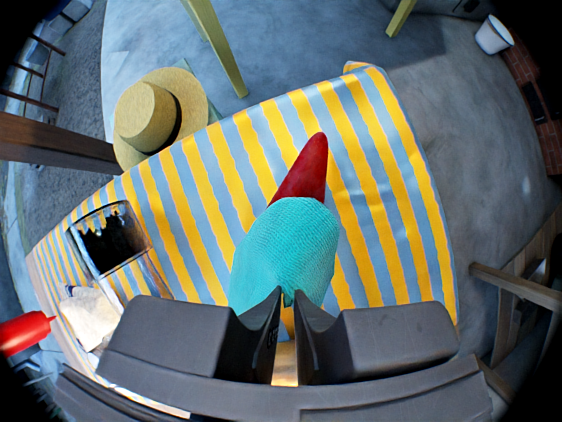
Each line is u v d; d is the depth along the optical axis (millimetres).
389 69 897
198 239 219
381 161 202
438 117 889
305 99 202
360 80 196
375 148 202
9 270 1230
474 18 751
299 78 936
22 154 347
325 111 204
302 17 913
